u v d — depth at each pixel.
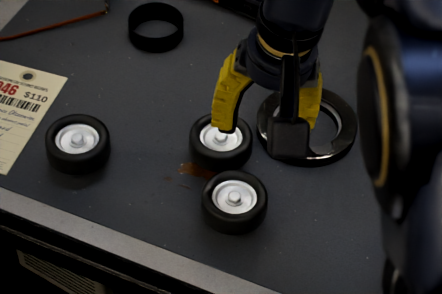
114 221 0.806
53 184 0.830
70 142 0.814
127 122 0.885
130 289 0.779
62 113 0.888
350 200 0.835
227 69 0.631
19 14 0.981
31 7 0.989
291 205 0.828
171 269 0.778
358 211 0.827
